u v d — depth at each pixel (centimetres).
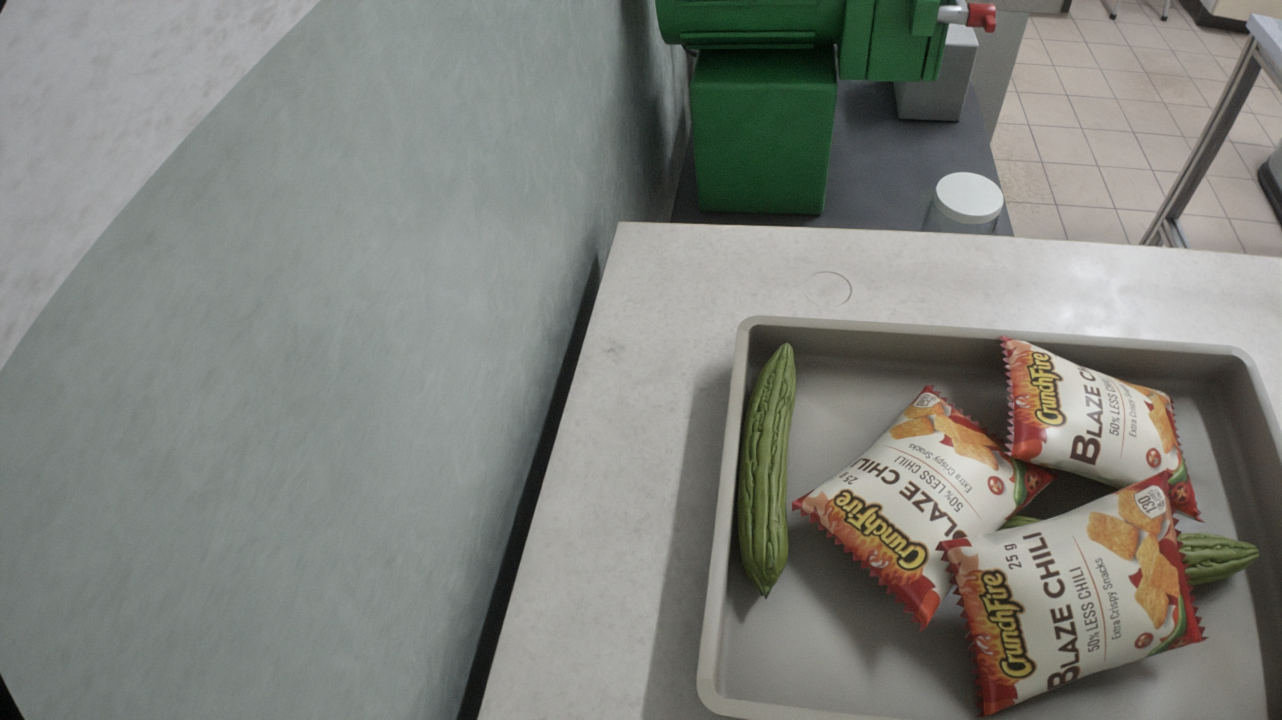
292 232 26.0
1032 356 45.0
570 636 42.6
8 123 14.0
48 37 14.8
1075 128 207.3
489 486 46.9
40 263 15.6
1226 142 196.9
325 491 29.0
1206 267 55.3
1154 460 39.8
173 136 19.8
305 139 26.2
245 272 23.6
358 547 31.7
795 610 41.7
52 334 16.2
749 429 46.5
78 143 16.4
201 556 22.0
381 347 32.9
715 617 38.2
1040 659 34.3
